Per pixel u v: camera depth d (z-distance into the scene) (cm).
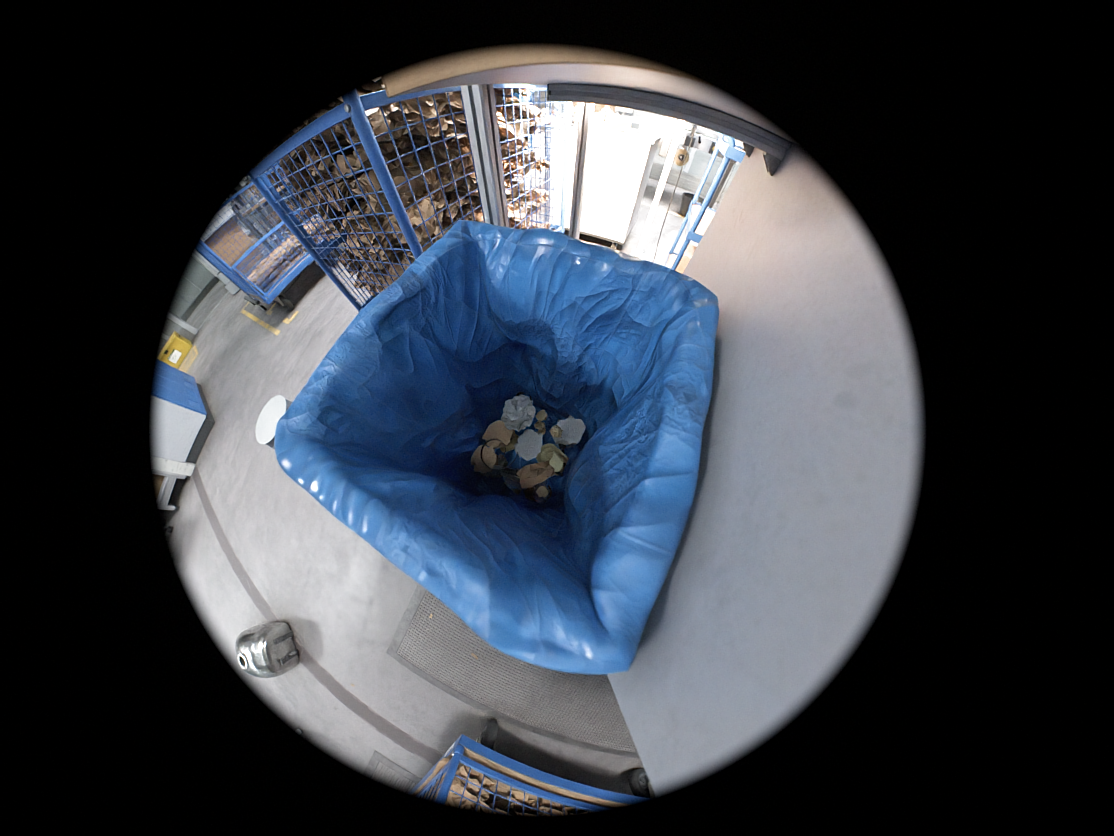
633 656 12.9
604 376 56.0
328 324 130.4
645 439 25.1
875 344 6.1
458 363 49.7
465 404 56.4
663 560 16.1
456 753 34.0
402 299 28.0
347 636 68.2
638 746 8.3
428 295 32.5
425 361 38.4
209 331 159.2
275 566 76.3
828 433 8.7
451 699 61.2
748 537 12.1
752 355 18.9
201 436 97.4
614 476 28.2
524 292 38.6
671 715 8.5
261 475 93.1
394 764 44.3
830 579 5.7
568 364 54.4
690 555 17.3
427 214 43.5
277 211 37.0
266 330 138.0
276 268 112.9
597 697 61.0
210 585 65.9
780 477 11.5
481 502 51.2
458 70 7.2
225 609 62.4
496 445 70.5
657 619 16.4
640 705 11.1
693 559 16.6
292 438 20.3
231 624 59.8
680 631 13.1
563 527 49.1
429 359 39.2
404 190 39.0
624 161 84.8
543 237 29.9
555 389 65.3
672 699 9.4
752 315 20.3
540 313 43.2
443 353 42.8
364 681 60.9
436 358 41.0
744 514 13.5
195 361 140.7
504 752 51.6
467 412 60.1
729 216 32.6
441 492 30.3
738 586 10.8
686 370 22.1
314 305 141.1
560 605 15.8
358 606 73.7
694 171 192.9
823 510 7.6
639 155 78.6
